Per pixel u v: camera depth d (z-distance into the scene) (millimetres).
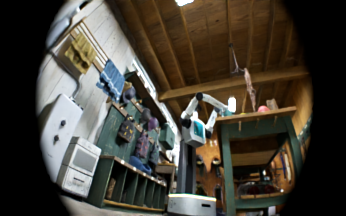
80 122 1410
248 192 1061
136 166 1876
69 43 1335
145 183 1869
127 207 1463
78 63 1349
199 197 1239
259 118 1083
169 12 2236
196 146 1826
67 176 976
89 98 1564
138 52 2781
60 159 799
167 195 2706
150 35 2568
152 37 2622
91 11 1656
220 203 3796
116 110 1980
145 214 1688
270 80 2482
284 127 976
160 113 3019
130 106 2316
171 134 3526
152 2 2139
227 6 1916
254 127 1084
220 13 2134
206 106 4054
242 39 2403
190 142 1749
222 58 2776
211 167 4153
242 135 1092
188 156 1743
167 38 2409
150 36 2564
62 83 1240
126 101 2094
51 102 887
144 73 3015
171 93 3335
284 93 3193
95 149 1307
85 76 1531
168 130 3353
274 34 2202
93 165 1254
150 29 2503
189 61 2939
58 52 1202
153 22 2397
